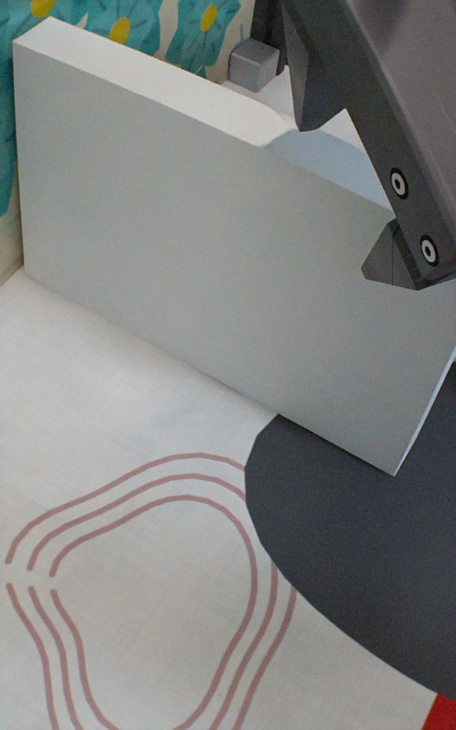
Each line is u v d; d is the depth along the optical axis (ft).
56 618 1.439
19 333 1.771
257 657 1.435
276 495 1.618
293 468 1.655
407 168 0.722
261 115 1.363
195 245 1.533
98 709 1.356
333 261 1.392
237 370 1.699
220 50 2.201
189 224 1.506
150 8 1.801
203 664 1.420
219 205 1.441
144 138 1.426
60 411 1.676
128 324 1.785
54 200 1.650
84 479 1.598
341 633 1.473
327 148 1.332
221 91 1.390
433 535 1.599
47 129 1.530
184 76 1.405
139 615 1.459
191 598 1.486
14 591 1.458
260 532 1.572
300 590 1.514
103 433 1.658
